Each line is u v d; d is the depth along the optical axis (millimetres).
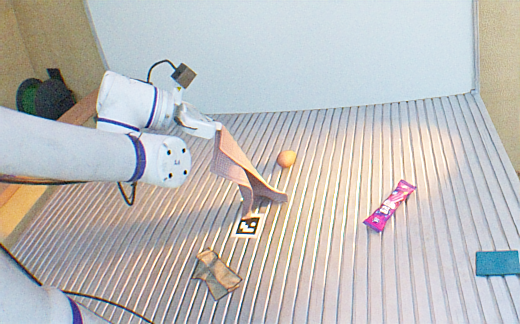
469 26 1338
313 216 806
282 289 567
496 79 1615
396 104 1376
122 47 1116
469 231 758
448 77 1394
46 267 313
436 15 1303
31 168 168
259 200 843
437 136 1160
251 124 1227
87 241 490
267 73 1266
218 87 1249
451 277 627
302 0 1203
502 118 1697
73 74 1289
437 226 780
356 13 1251
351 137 1167
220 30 1181
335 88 1332
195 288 505
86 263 419
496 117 1689
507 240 719
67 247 429
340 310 534
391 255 692
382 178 978
